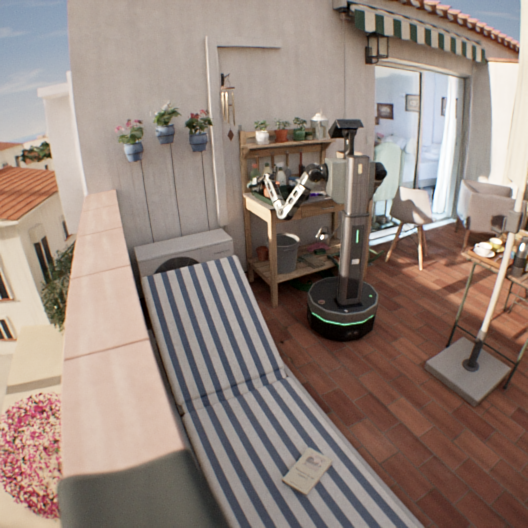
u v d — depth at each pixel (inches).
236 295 69.21
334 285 99.62
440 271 124.36
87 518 14.73
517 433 55.42
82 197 352.96
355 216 78.24
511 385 68.36
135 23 76.45
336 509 37.02
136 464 19.32
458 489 47.61
